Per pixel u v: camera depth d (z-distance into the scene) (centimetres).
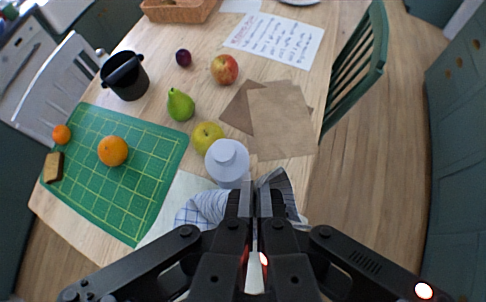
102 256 41.7
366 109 134.2
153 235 40.3
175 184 47.0
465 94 82.8
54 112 116.3
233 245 7.3
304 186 45.0
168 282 7.6
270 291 5.6
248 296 5.4
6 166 88.4
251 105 52.7
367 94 138.6
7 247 90.4
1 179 85.7
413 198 109.2
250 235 9.4
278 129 49.9
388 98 136.5
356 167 120.2
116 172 48.9
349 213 110.8
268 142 48.9
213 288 5.1
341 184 117.3
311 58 57.9
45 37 91.1
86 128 54.8
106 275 5.6
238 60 59.3
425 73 129.7
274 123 50.6
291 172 46.3
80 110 57.7
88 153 51.6
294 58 58.2
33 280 102.7
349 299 6.1
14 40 72.9
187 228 8.0
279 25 64.3
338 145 126.2
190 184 46.8
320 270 7.4
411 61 149.5
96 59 69.4
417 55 152.2
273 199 10.9
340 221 109.7
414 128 126.2
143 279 6.0
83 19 112.0
